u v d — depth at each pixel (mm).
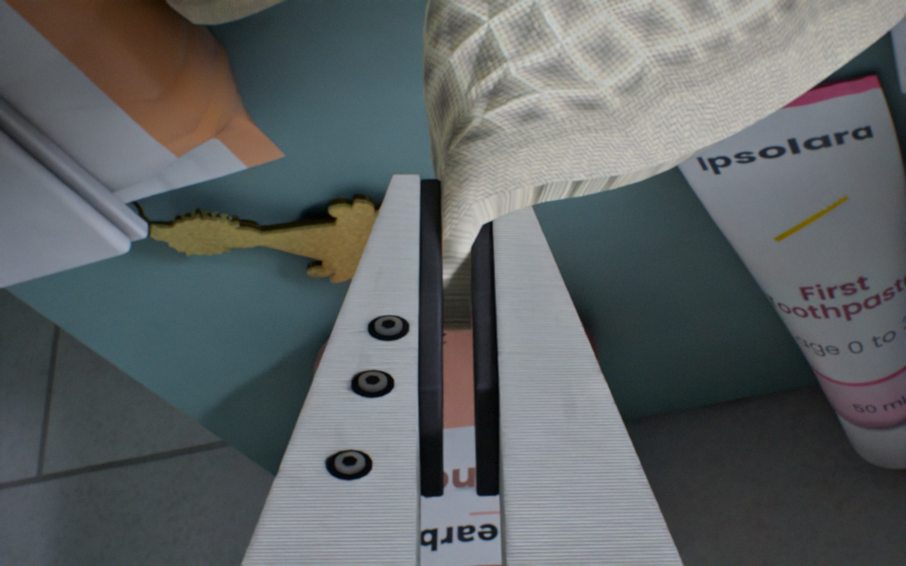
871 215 445
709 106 203
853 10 219
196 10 367
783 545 536
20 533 658
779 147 434
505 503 156
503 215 189
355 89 426
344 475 159
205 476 634
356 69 419
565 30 201
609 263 490
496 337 175
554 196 191
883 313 465
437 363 172
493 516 475
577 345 173
